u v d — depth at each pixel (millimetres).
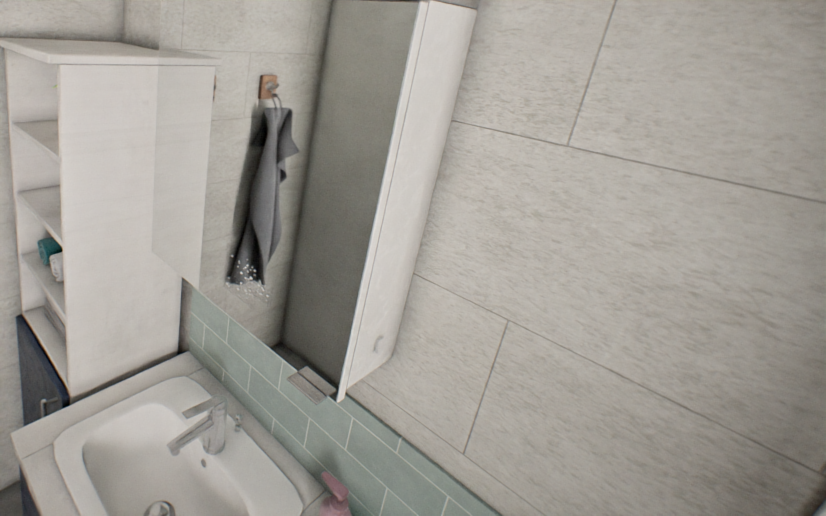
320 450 983
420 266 752
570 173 575
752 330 474
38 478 954
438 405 761
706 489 519
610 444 583
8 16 1200
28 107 1263
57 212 1204
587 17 541
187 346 1378
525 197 618
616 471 583
